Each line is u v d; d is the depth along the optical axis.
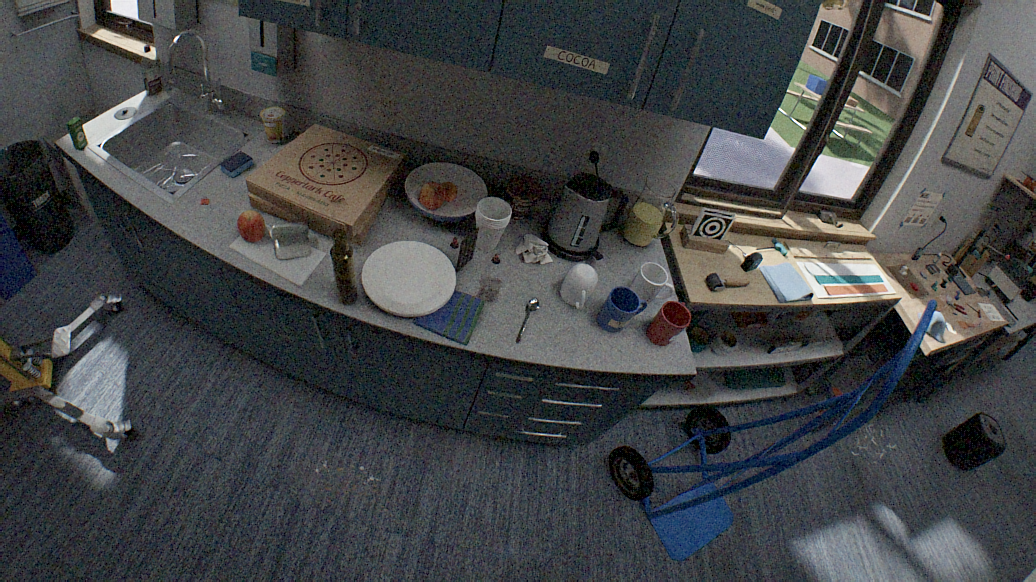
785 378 1.333
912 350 0.371
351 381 0.953
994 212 1.170
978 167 1.058
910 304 0.948
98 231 1.176
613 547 0.698
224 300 0.863
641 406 1.252
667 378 0.697
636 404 0.856
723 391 1.292
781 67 0.685
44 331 0.594
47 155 1.035
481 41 0.723
